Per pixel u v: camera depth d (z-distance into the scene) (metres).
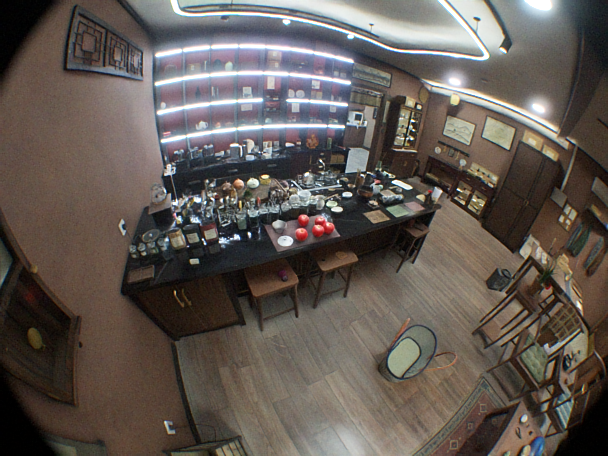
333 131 3.525
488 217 3.051
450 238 2.842
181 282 0.948
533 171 1.900
